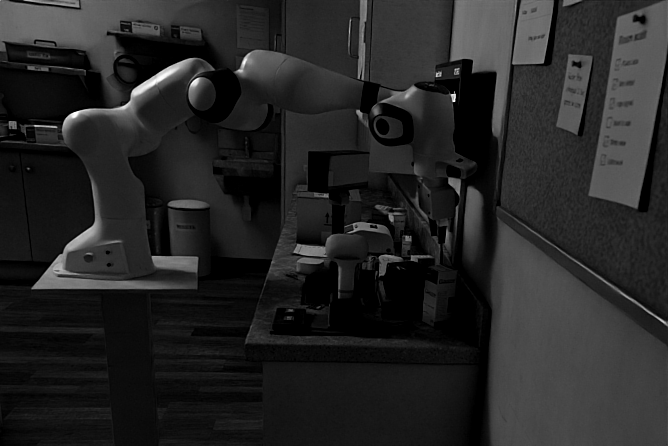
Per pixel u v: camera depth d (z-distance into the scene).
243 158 4.991
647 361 0.754
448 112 1.365
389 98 1.389
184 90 1.502
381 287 1.867
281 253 2.128
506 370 1.327
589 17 0.907
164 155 4.965
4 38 4.528
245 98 1.471
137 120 1.606
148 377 1.785
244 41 4.825
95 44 4.646
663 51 0.701
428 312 1.591
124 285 1.607
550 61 1.063
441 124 1.364
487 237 1.507
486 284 1.506
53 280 1.589
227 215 5.194
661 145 0.704
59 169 4.340
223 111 1.442
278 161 5.141
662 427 0.717
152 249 4.861
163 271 1.753
